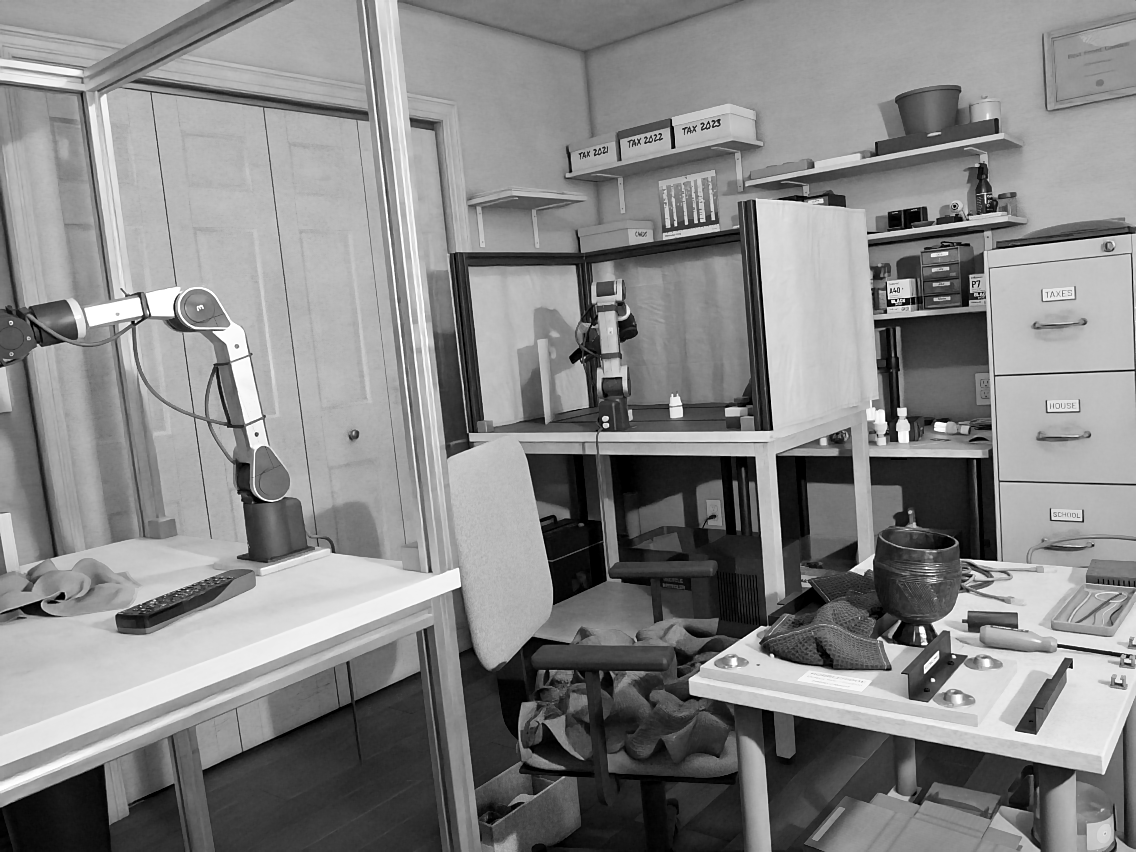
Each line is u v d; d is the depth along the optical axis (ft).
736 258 10.249
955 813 5.617
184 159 8.914
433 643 4.332
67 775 2.998
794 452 10.283
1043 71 9.983
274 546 4.781
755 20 11.944
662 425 8.898
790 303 7.925
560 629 10.063
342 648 3.927
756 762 4.368
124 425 5.910
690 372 10.808
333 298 10.277
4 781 2.874
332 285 10.267
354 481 10.491
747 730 4.353
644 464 14.072
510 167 12.392
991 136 9.633
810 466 12.383
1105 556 8.268
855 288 9.129
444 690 4.357
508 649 5.845
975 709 3.615
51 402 7.825
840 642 4.254
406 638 11.066
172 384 8.811
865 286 9.244
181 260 8.885
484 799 7.270
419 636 4.386
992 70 10.298
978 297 9.980
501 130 12.258
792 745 8.140
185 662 3.370
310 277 10.056
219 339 4.622
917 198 11.015
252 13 4.665
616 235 12.954
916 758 8.010
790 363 7.953
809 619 4.636
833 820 5.600
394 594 4.077
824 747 8.382
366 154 10.634
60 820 7.085
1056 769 3.499
